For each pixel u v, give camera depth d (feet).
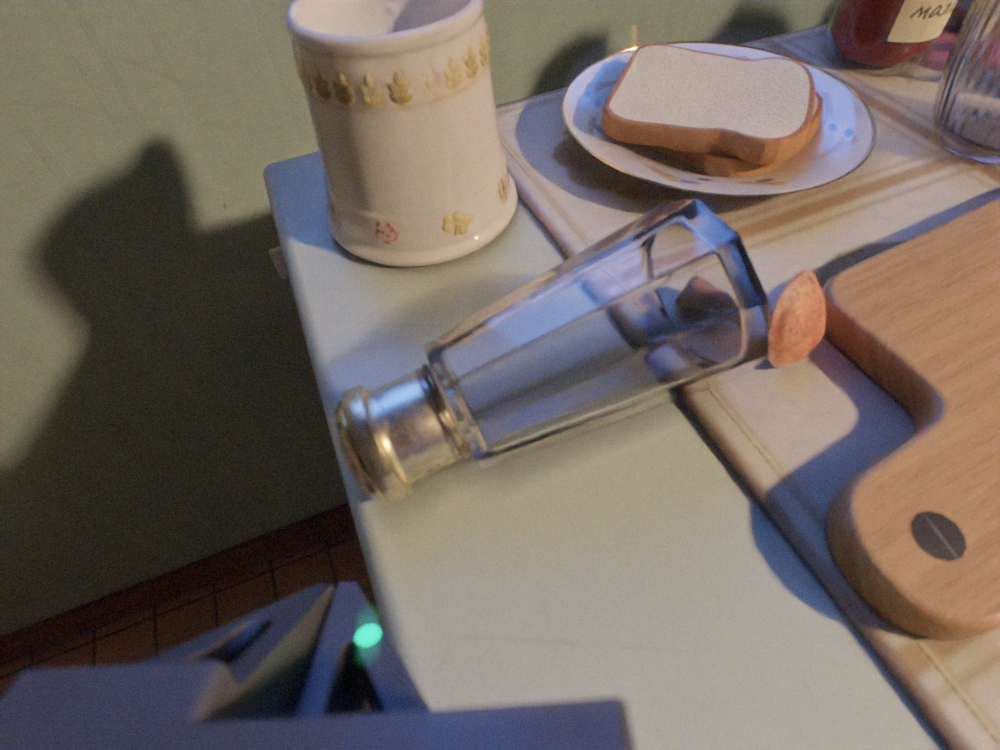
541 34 1.586
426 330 0.802
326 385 0.753
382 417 0.562
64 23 1.151
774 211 0.921
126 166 1.409
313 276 0.883
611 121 0.955
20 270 1.490
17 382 1.737
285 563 3.107
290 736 0.219
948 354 0.658
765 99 0.960
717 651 0.532
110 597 2.848
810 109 0.921
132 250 1.578
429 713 0.223
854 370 0.717
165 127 1.380
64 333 1.681
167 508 2.517
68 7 1.134
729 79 1.012
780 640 0.535
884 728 0.486
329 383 0.753
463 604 0.570
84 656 2.844
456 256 0.874
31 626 2.771
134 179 1.440
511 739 0.212
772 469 0.638
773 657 0.526
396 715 0.224
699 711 0.503
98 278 1.598
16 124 1.246
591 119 1.032
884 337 0.678
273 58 1.363
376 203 0.808
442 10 0.811
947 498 0.549
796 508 0.608
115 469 2.200
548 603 0.567
